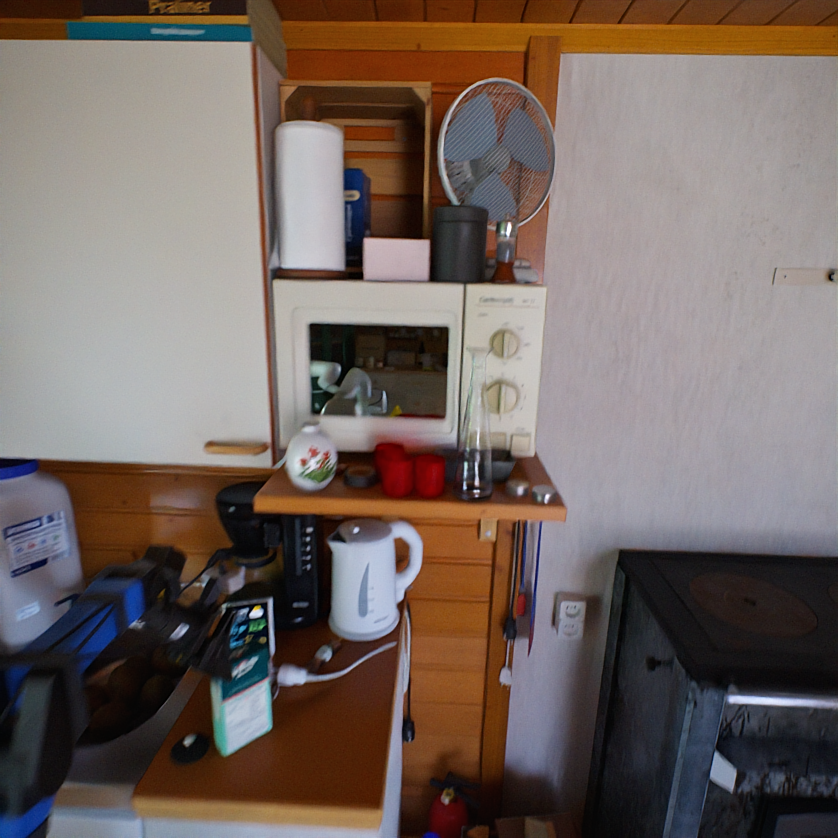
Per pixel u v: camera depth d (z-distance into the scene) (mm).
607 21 1041
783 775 963
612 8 992
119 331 955
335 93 979
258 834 876
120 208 902
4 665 541
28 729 519
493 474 894
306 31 1080
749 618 1089
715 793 1042
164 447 1008
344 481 887
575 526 1365
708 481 1321
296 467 827
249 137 866
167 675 1252
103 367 973
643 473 1323
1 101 867
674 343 1240
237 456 1008
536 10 1006
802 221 1162
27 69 853
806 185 1146
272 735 967
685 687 979
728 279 1200
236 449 966
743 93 1105
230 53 837
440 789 1599
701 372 1253
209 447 970
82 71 851
